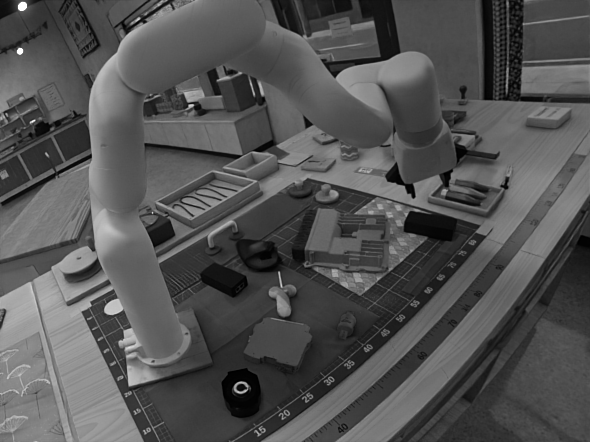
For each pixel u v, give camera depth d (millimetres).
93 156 495
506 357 612
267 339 535
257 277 698
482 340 284
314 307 543
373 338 417
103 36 5873
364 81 325
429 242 465
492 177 447
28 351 910
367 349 411
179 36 316
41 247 1575
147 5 3989
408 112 300
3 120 8285
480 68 1006
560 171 323
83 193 1987
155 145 5534
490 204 400
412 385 323
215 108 3851
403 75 274
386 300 450
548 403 470
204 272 772
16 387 804
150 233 993
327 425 368
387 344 395
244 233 860
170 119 4601
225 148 3572
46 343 905
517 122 486
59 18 7311
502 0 723
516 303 284
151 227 1001
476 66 1008
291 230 759
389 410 322
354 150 826
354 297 501
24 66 8050
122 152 459
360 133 330
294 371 466
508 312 283
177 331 621
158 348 622
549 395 479
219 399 510
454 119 655
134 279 548
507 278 306
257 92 3116
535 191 346
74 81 8376
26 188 7233
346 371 409
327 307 524
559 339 539
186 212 1100
